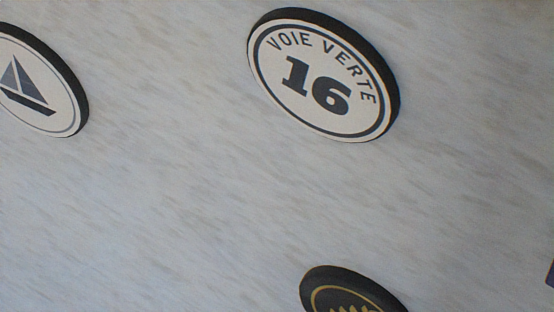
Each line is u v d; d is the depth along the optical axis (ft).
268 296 1.910
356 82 1.466
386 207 1.613
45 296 2.342
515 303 1.596
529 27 1.303
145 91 1.740
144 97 1.750
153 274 2.062
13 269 2.342
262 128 1.649
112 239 2.062
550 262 1.509
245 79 1.602
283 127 1.623
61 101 1.844
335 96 1.503
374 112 1.483
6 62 1.857
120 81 1.757
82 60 1.775
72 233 2.124
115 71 1.748
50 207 2.107
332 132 1.549
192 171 1.804
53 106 1.865
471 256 1.583
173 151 1.797
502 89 1.369
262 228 1.800
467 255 1.586
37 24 1.779
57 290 2.298
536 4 1.304
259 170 1.713
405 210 1.596
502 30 1.319
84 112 1.838
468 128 1.437
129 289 2.142
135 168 1.882
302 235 1.757
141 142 1.828
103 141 1.883
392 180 1.572
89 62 1.769
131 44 1.687
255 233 1.818
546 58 1.308
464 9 1.330
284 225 1.765
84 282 2.217
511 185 1.459
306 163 1.645
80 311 2.302
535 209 1.463
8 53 1.839
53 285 2.293
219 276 1.951
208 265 1.948
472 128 1.434
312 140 1.608
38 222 2.166
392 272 1.697
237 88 1.623
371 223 1.652
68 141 1.938
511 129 1.401
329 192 1.659
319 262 1.777
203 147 1.750
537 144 1.394
